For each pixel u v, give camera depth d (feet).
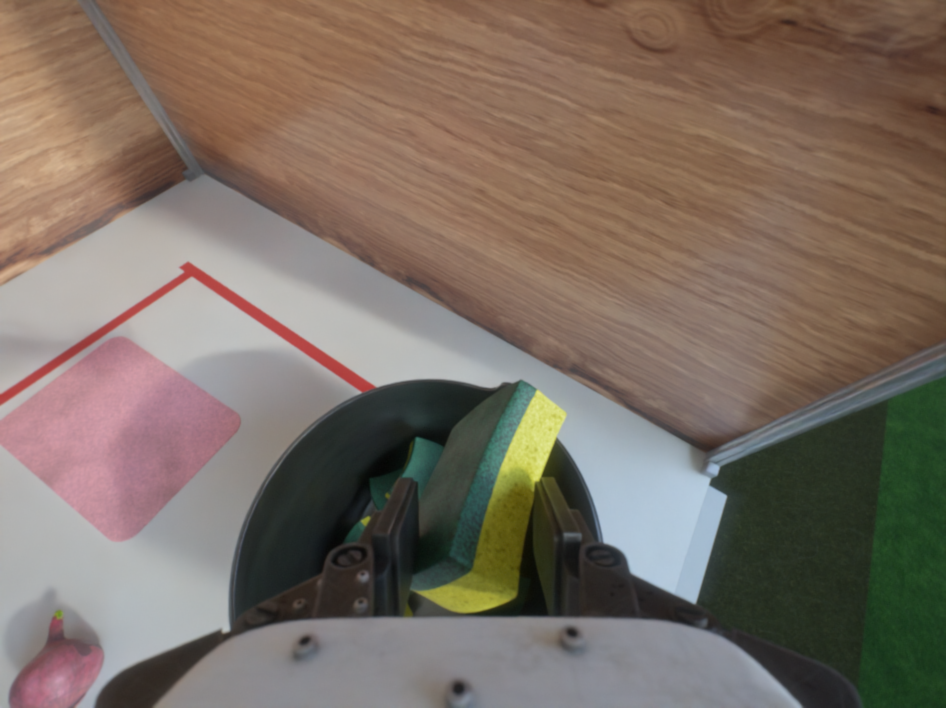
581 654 0.196
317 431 1.276
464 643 0.203
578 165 1.260
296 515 1.318
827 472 4.796
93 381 2.078
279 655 0.198
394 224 2.080
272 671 0.187
